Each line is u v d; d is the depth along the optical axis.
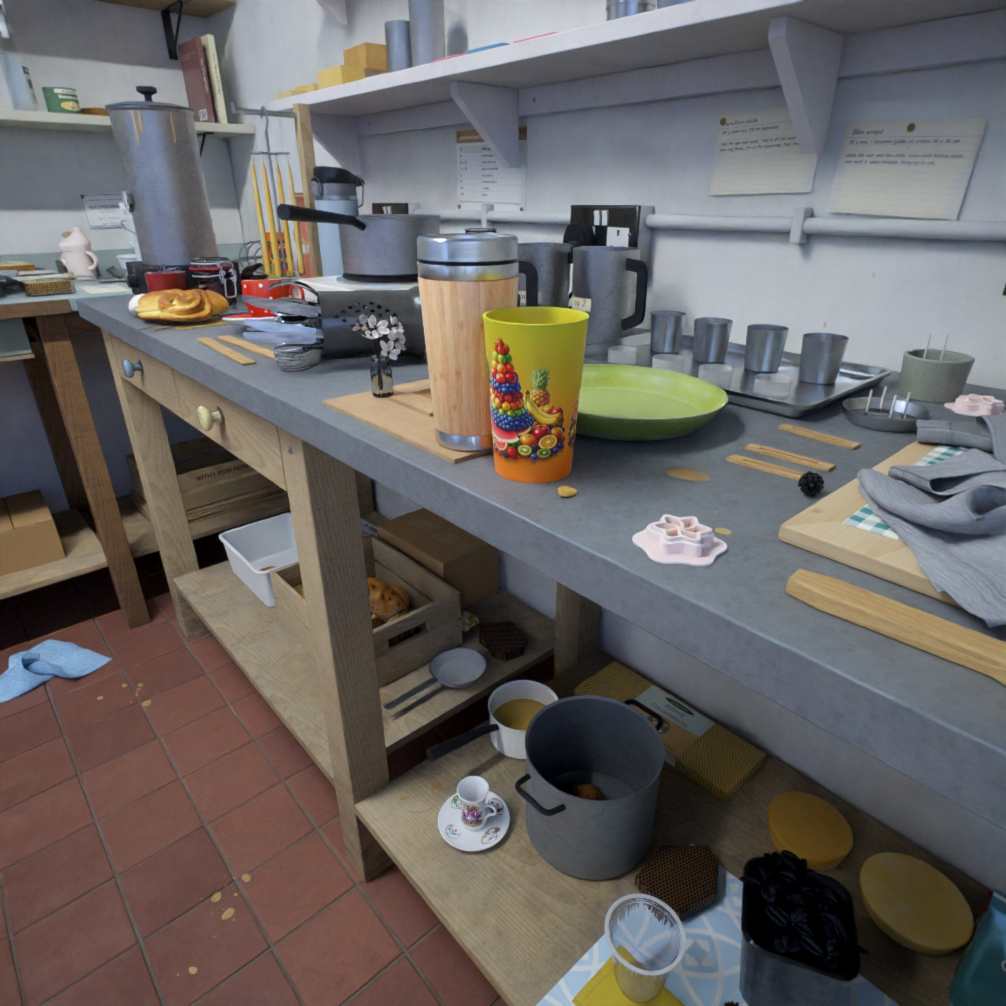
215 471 1.998
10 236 1.847
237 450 1.002
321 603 0.914
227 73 2.000
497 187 1.285
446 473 0.539
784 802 1.035
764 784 1.108
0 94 1.742
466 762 1.153
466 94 1.086
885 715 0.302
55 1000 0.993
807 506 0.480
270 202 1.261
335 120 1.506
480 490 0.508
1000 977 0.738
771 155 0.885
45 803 1.316
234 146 2.109
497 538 0.496
